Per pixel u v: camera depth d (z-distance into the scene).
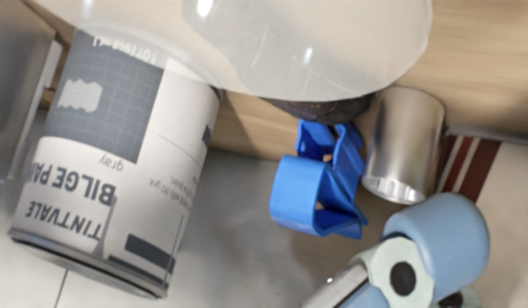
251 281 0.594
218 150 0.643
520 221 0.388
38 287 0.675
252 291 0.591
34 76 0.497
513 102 0.371
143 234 0.441
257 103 0.501
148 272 0.445
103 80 0.447
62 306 0.659
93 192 0.432
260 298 0.586
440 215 0.149
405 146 0.388
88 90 0.448
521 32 0.312
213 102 0.485
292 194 0.427
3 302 0.686
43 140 0.460
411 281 0.143
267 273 0.590
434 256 0.145
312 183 0.424
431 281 0.145
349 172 0.471
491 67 0.347
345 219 0.485
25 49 0.488
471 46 0.336
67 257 0.429
